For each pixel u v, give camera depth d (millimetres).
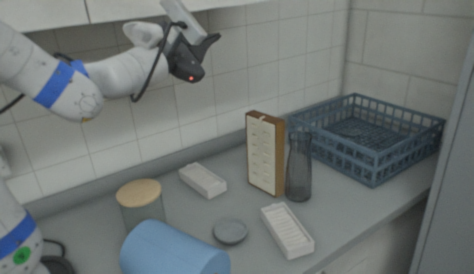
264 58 1275
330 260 832
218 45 1142
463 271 884
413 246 1295
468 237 845
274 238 870
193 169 1153
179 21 532
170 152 1182
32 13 574
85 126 982
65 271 790
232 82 1229
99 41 923
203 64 1134
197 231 912
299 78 1421
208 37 724
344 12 1437
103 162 1053
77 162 1006
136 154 1109
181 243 688
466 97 753
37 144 925
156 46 611
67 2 598
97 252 861
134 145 1093
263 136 967
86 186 1035
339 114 1564
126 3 654
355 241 875
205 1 746
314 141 1193
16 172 919
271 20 1232
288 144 1323
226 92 1229
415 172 1113
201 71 665
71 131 964
